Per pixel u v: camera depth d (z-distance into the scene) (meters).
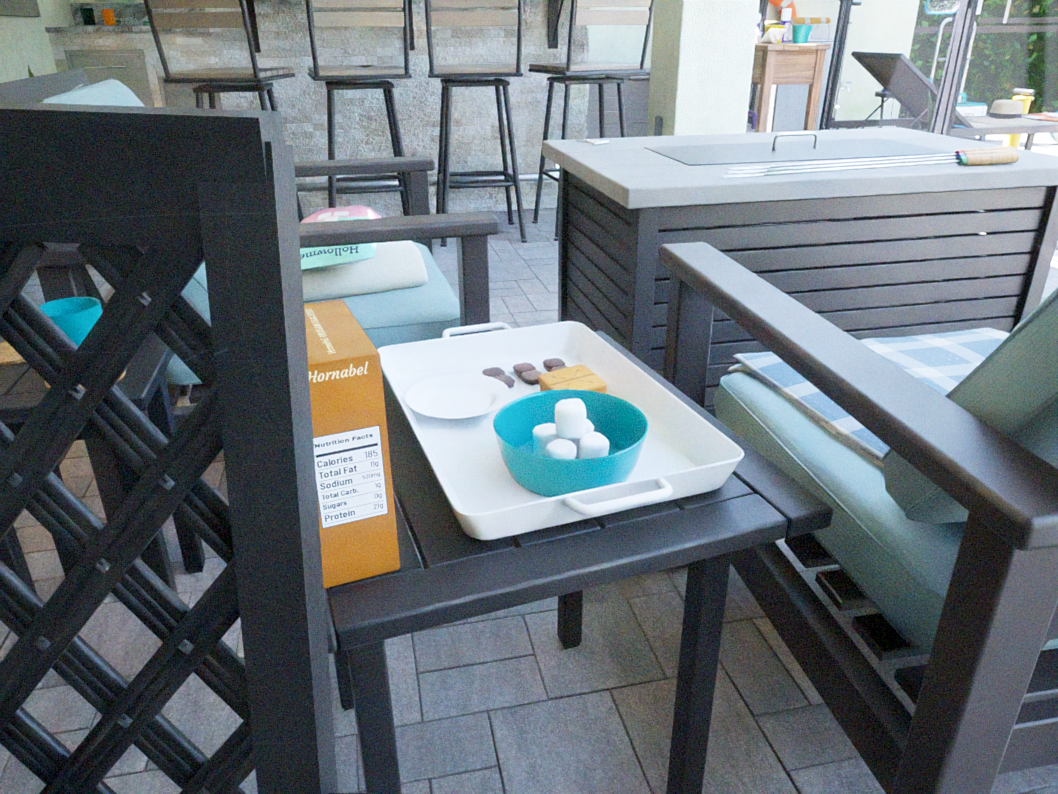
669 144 2.040
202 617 0.353
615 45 6.167
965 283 1.816
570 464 0.693
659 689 1.173
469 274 1.443
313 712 0.354
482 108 4.001
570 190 2.097
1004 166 1.689
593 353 1.008
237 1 2.906
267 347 0.313
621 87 3.487
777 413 1.137
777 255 1.681
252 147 0.291
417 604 0.600
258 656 0.348
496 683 1.187
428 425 0.865
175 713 1.139
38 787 1.030
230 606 0.351
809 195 1.580
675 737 0.899
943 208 1.721
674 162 1.771
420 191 2.067
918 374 1.191
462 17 3.141
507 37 3.893
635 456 0.728
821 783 1.026
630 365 0.925
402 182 3.573
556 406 0.751
